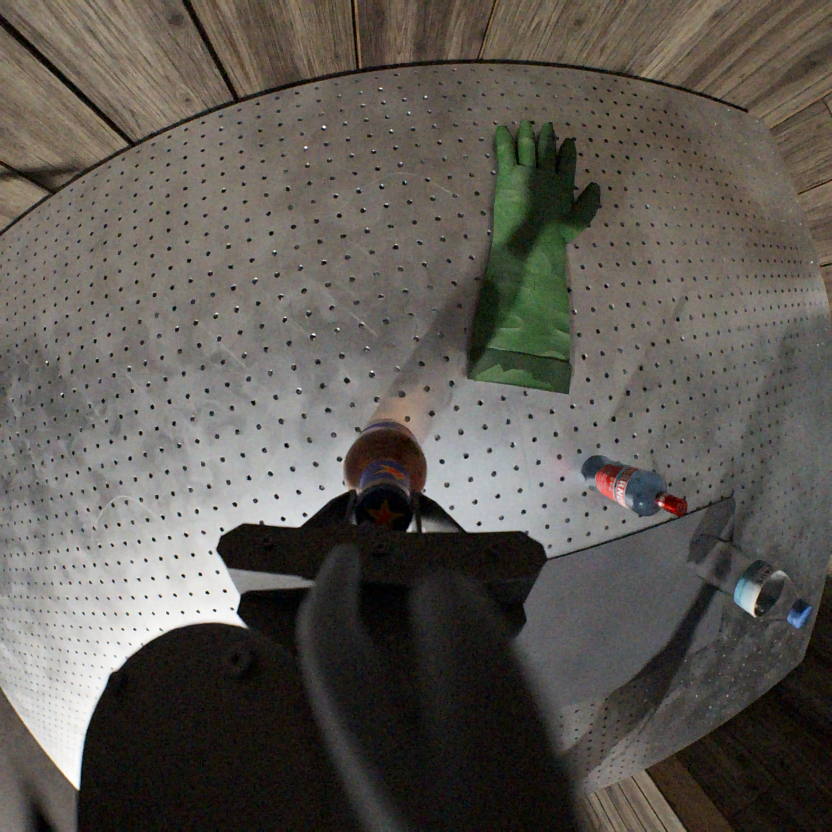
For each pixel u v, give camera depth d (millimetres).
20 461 368
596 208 377
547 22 340
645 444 418
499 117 376
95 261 358
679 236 401
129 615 395
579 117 381
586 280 398
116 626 395
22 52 122
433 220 383
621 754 469
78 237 352
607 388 409
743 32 241
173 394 380
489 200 385
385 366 393
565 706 441
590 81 376
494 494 410
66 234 349
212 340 379
